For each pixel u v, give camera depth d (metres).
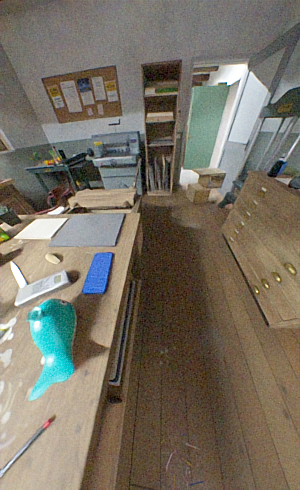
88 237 0.519
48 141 2.634
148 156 2.484
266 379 0.708
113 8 1.417
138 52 1.672
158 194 2.752
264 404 0.637
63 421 0.185
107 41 1.616
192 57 1.656
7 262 0.453
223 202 2.175
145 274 1.341
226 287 1.173
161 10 1.404
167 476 0.504
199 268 1.353
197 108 3.015
